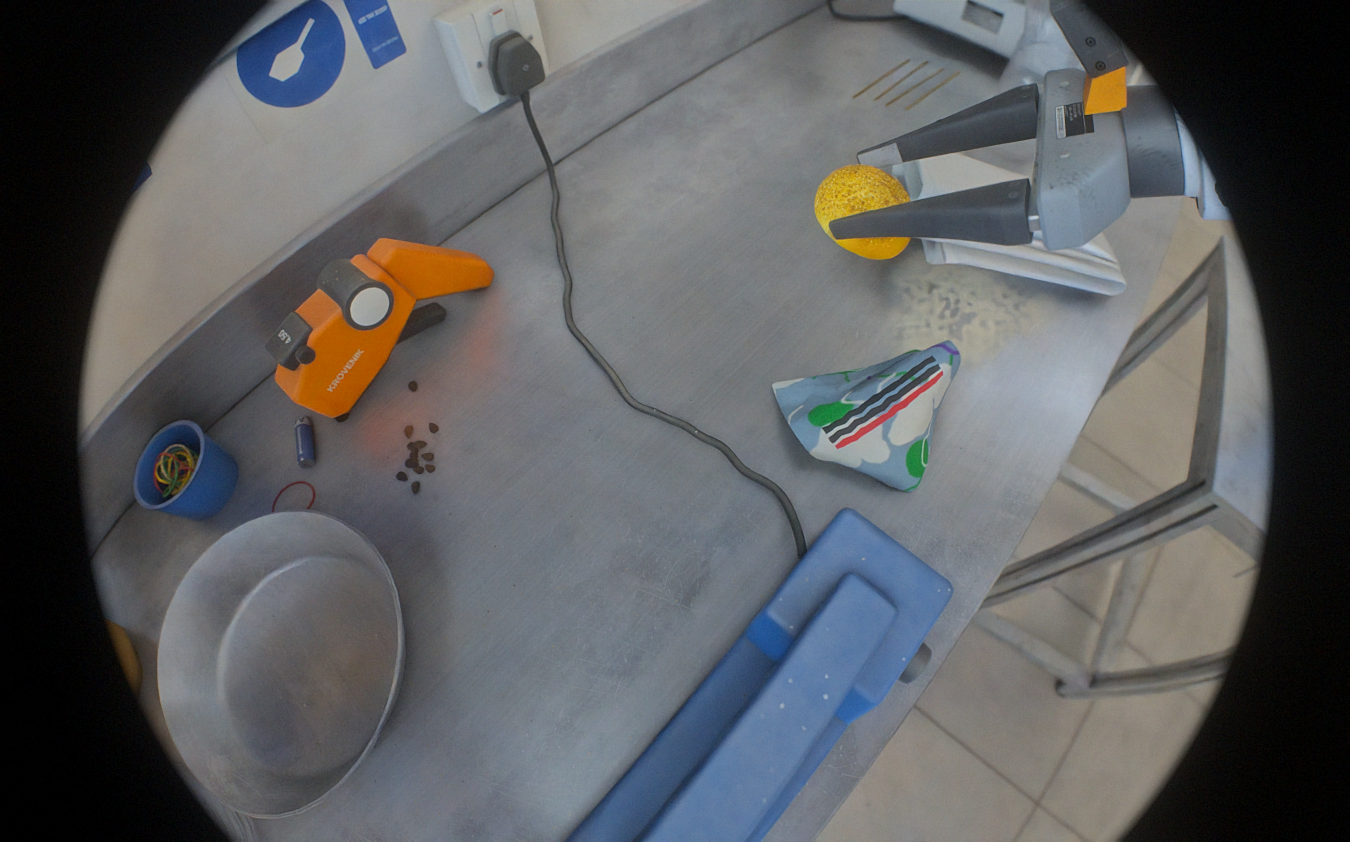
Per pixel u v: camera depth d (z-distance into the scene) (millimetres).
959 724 1070
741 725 229
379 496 416
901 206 299
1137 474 1296
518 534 397
